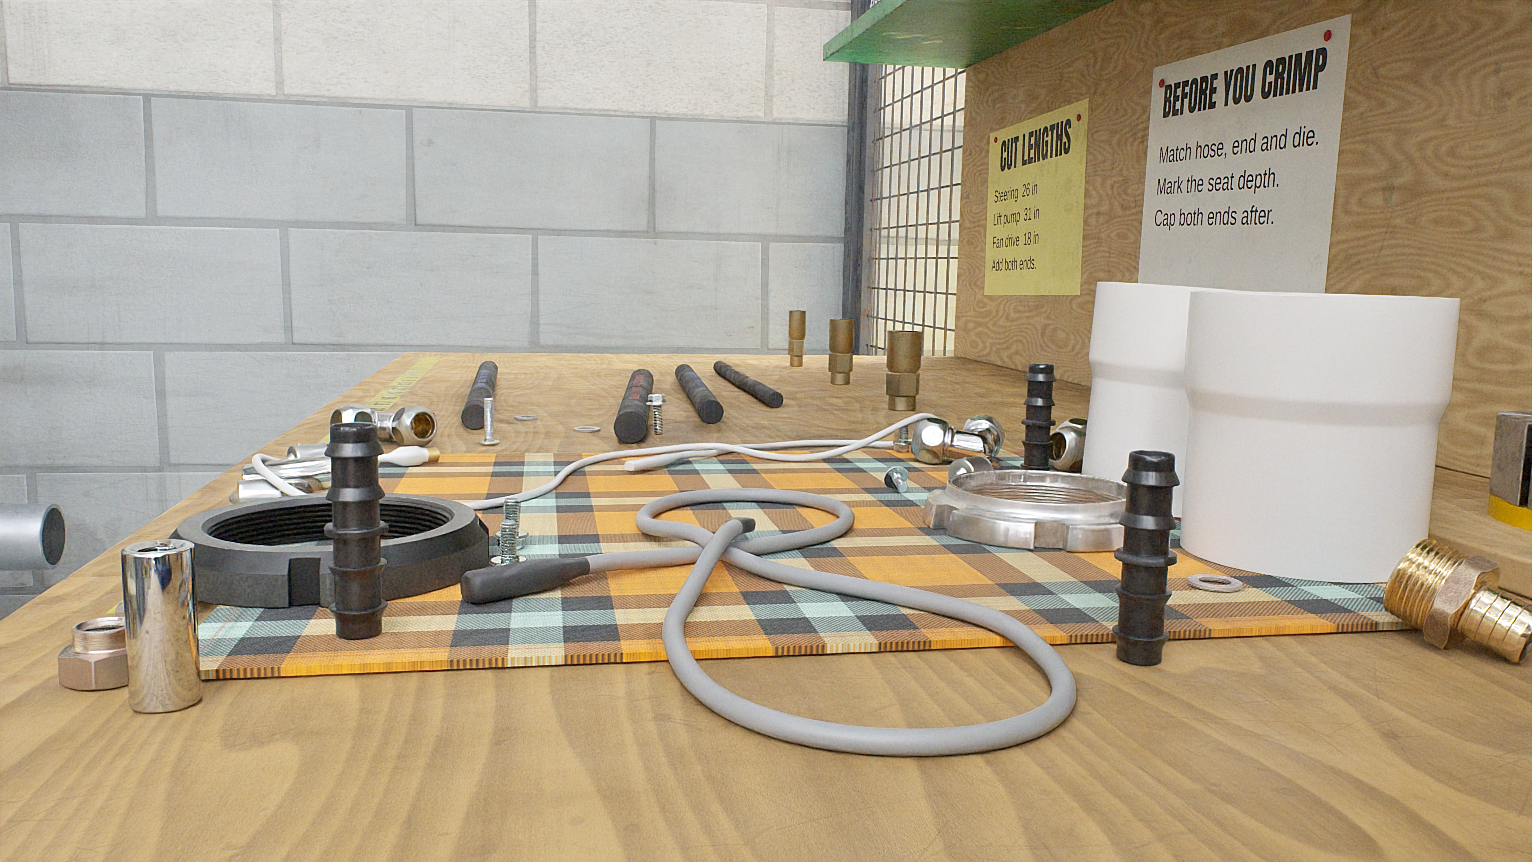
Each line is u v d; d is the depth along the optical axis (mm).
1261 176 875
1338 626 369
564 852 223
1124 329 527
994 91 1392
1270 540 426
